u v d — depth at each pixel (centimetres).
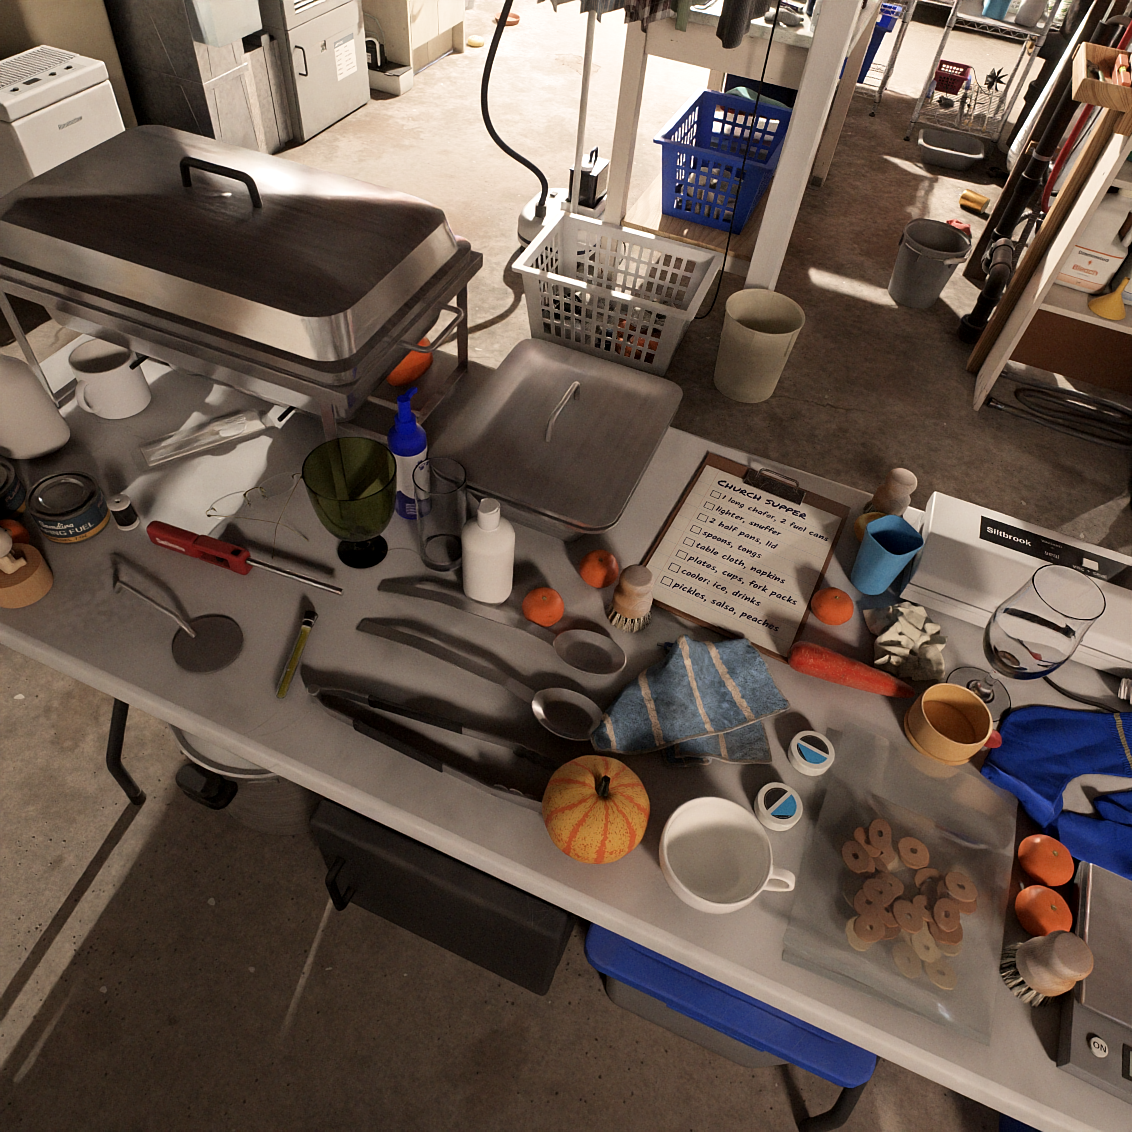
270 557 108.3
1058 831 91.6
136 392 121.5
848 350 283.1
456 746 92.9
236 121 317.7
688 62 239.2
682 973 113.3
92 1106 130.4
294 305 94.4
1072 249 223.3
